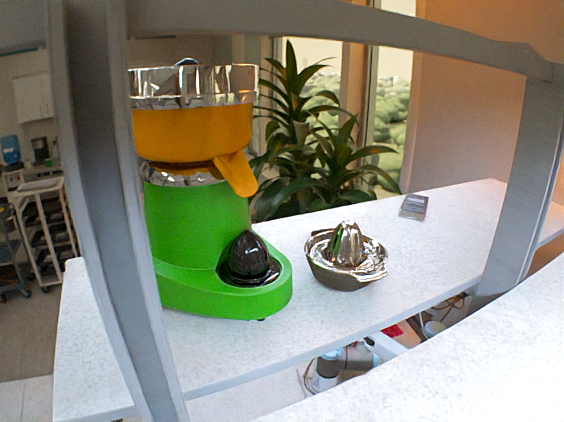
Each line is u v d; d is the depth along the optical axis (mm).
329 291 533
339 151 1520
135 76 365
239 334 441
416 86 1665
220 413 1125
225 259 520
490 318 435
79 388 335
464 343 395
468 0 1262
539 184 442
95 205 205
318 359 1175
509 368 347
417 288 536
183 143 399
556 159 433
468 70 1376
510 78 1197
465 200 913
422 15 1505
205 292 441
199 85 369
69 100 149
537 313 434
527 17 1042
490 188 1023
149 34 183
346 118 2363
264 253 470
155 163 461
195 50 4699
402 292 527
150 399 285
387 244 675
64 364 364
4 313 2589
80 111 180
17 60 3600
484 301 567
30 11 137
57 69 140
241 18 192
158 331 223
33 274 3085
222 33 204
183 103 371
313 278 566
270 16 199
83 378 349
